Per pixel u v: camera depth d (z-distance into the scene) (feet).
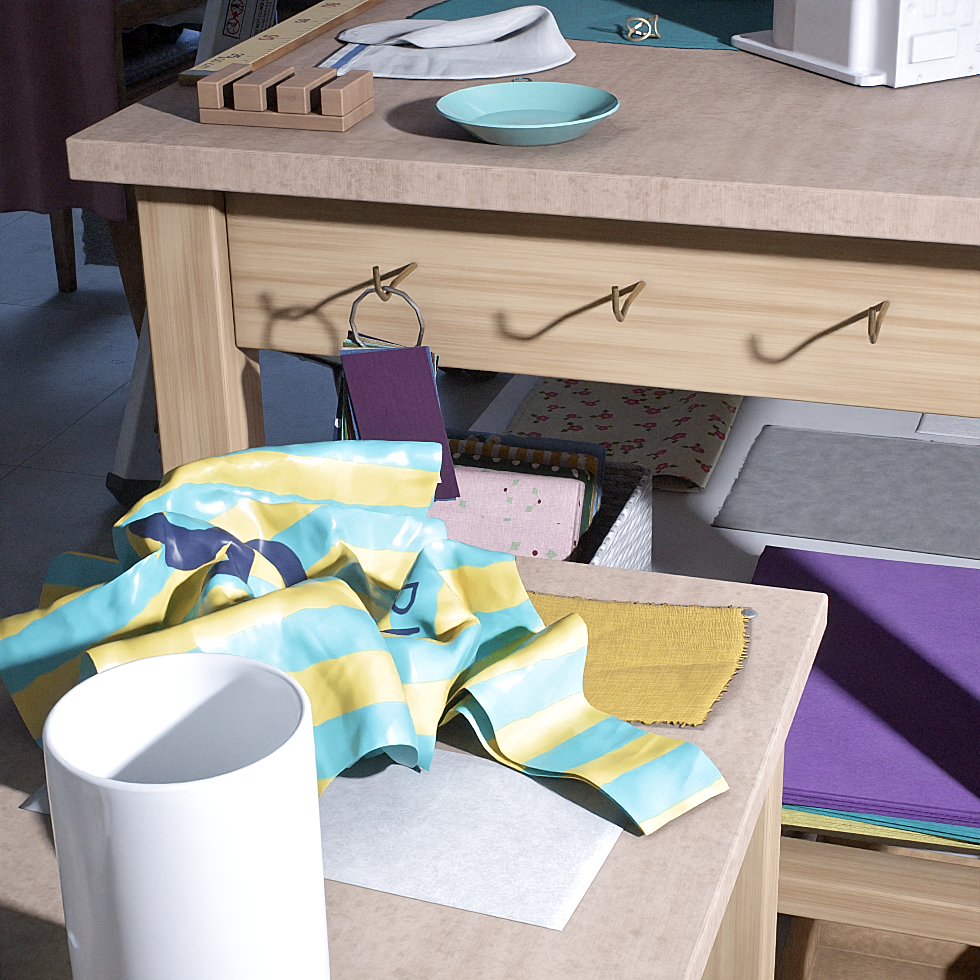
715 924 2.115
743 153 3.171
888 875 3.611
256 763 1.650
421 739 2.316
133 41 9.461
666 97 3.516
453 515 4.289
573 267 3.311
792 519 4.819
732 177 3.048
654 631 2.637
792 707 2.507
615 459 5.159
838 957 5.023
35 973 2.021
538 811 2.264
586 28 4.043
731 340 3.277
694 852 2.187
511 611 2.506
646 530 4.450
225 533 2.484
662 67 3.727
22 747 2.412
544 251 3.315
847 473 5.053
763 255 3.203
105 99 8.957
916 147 3.183
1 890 2.150
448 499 3.387
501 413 5.494
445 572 2.506
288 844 1.700
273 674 1.789
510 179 3.131
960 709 3.890
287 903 1.718
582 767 2.298
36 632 2.417
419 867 2.170
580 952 2.033
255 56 3.793
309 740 1.714
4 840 2.235
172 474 2.613
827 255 3.171
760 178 3.040
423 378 3.305
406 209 3.361
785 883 3.616
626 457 5.166
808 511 4.854
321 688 2.231
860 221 2.987
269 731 1.820
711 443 5.182
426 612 2.403
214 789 1.630
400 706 2.213
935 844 3.660
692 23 4.066
